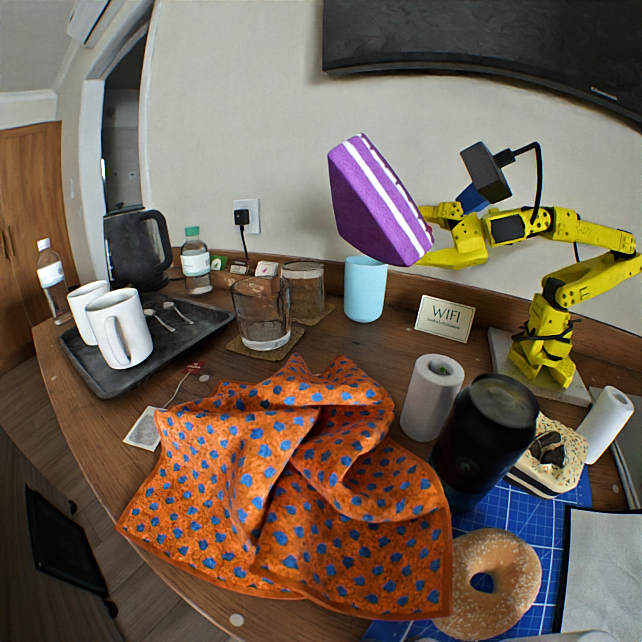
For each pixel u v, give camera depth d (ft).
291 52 1.136
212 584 0.353
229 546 0.434
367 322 1.417
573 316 1.080
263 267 1.750
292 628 0.285
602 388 0.835
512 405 0.399
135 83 5.299
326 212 1.619
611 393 0.489
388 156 1.280
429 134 1.117
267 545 0.365
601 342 1.017
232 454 0.554
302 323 1.394
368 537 0.470
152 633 0.943
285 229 1.820
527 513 0.454
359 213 0.780
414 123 1.121
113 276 1.652
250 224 1.902
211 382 0.963
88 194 3.684
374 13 0.690
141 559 1.700
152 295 1.691
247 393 0.677
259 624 0.286
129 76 4.625
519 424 0.362
